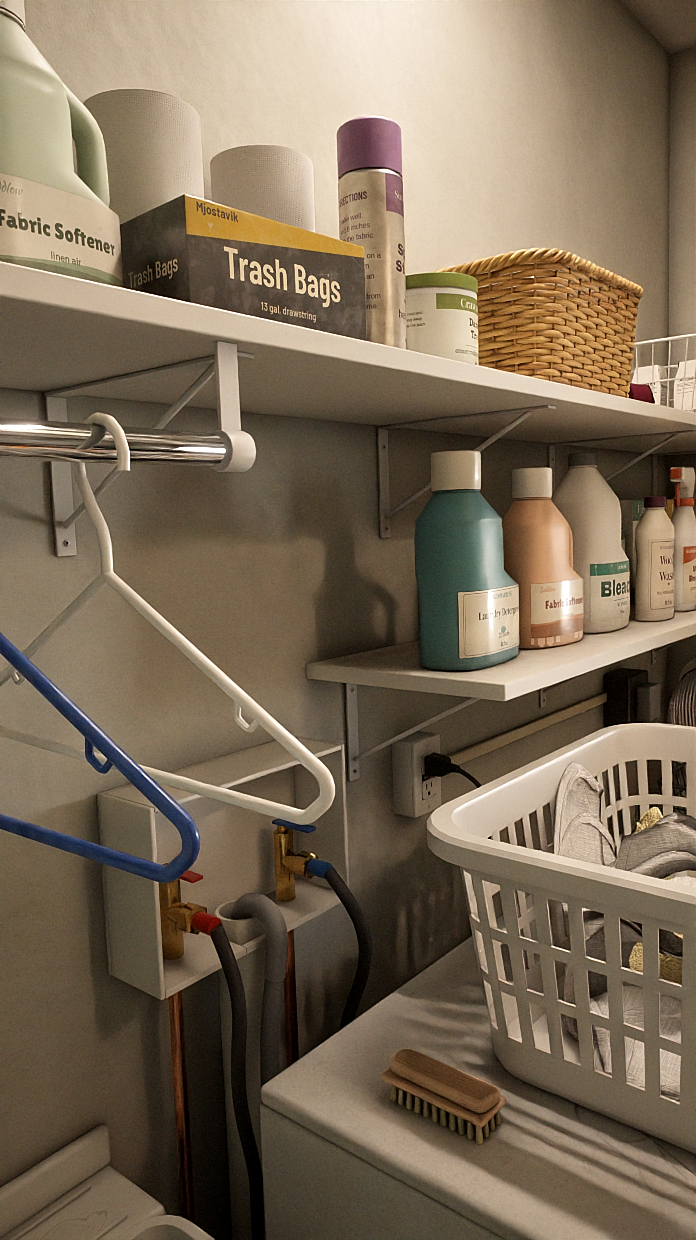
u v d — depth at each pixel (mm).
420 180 1317
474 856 810
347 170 875
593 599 1346
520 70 1527
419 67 1303
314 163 1138
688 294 2075
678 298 2090
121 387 845
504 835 1601
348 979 1267
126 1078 970
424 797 1322
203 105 994
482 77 1435
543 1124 813
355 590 1241
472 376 896
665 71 2028
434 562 1056
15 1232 854
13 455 521
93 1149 922
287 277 756
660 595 1477
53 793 885
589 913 959
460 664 1057
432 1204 752
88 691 911
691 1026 734
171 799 398
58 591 879
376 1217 796
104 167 705
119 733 943
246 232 722
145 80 933
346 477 1215
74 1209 881
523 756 1644
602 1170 754
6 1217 848
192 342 651
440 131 1351
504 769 1591
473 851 811
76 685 900
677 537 1597
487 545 1061
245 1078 938
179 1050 973
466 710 1482
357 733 1250
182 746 1011
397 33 1259
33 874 872
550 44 1605
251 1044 1013
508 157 1509
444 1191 743
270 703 1119
